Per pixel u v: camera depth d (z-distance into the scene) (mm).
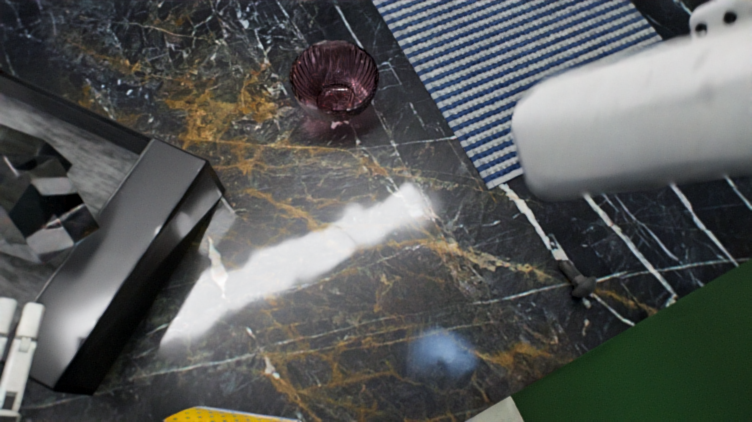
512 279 600
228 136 662
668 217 634
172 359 557
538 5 753
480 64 711
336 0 751
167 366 554
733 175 658
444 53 717
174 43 716
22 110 660
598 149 52
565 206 637
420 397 549
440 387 553
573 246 617
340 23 736
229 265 598
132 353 559
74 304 500
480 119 678
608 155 52
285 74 700
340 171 647
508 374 560
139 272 526
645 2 764
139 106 676
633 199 642
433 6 748
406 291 592
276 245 609
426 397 549
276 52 714
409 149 661
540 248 615
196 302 581
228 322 574
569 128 53
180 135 661
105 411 536
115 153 640
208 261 599
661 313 1381
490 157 657
